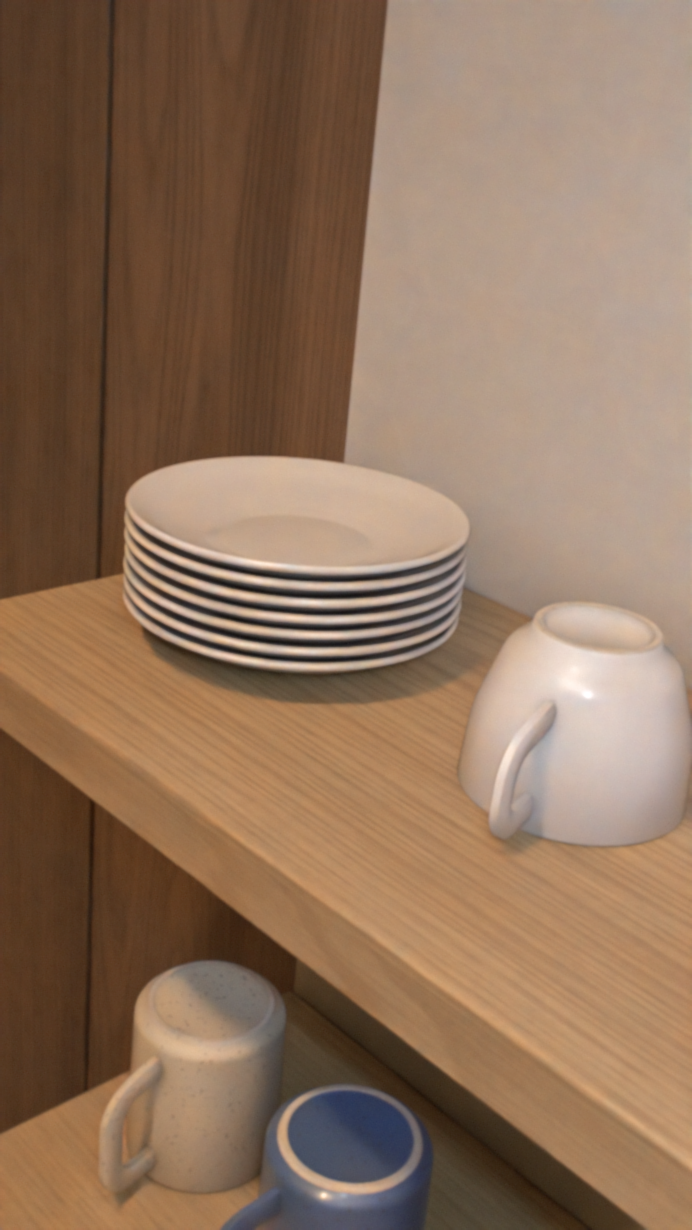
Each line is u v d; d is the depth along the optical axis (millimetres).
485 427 634
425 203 633
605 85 550
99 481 901
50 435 932
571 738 442
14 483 982
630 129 546
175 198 780
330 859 428
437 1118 748
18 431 963
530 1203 699
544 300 594
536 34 570
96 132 823
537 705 447
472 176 610
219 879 447
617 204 557
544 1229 684
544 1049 355
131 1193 680
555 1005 372
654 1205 334
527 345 606
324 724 513
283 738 500
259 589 511
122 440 869
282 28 689
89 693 518
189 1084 659
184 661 553
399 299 658
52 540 958
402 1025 392
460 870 430
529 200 589
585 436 593
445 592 540
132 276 826
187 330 796
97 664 543
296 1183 586
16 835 1093
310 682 546
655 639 457
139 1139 688
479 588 657
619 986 383
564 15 558
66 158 852
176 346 807
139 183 802
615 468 584
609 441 584
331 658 521
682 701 457
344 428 714
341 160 677
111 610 594
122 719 502
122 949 1002
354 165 671
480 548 651
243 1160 685
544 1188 708
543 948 396
